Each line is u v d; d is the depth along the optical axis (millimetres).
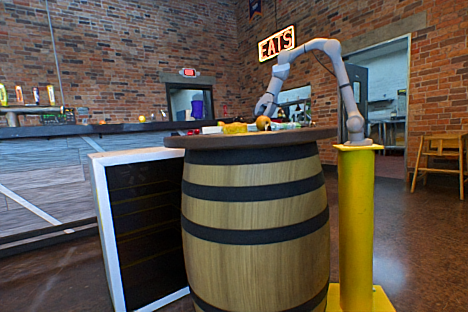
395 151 6420
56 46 4375
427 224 2080
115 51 4913
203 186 810
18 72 4116
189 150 886
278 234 762
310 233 812
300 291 813
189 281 961
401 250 1697
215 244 794
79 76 4605
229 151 771
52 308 1338
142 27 5165
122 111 5075
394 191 3089
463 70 2850
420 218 2213
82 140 2229
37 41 4222
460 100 2909
